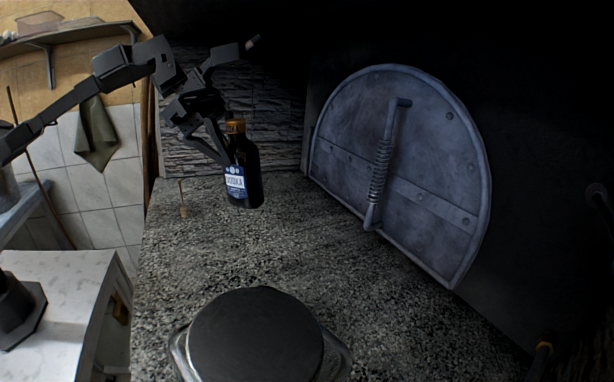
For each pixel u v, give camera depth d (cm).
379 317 33.7
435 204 40.1
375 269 44.9
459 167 35.4
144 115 70.2
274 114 82.4
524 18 16.3
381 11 31.4
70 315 27.7
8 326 16.2
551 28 14.6
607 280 12.0
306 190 77.7
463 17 24.1
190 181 76.0
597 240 14.5
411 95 42.4
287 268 43.8
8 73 43.0
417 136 42.5
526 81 22.5
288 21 44.5
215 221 56.0
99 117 74.3
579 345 12.5
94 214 90.9
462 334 28.6
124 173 93.0
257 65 72.6
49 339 21.0
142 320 27.4
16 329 17.6
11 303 18.4
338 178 69.4
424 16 28.8
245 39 66.1
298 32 54.6
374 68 49.6
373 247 51.8
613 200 12.5
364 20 37.9
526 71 22.1
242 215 60.0
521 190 26.0
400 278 42.4
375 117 52.2
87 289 34.9
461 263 35.3
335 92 65.0
